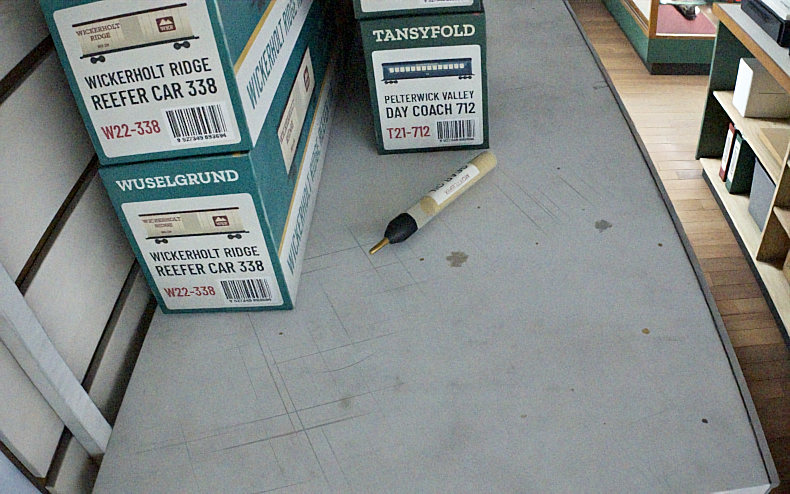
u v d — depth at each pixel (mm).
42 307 289
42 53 299
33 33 280
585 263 384
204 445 314
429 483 288
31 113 282
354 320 369
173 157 310
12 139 267
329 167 488
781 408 2033
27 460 265
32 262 292
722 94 2701
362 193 459
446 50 431
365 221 435
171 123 296
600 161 461
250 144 304
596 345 337
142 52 270
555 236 405
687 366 319
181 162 310
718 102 2776
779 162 2273
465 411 316
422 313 368
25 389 269
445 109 463
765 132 2382
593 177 448
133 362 380
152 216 334
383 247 413
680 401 304
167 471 303
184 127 297
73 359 313
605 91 539
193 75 279
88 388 328
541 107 526
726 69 2657
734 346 2268
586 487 277
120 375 362
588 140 483
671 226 401
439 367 338
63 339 305
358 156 495
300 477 296
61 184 310
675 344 331
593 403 310
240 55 288
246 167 311
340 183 471
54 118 303
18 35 268
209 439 316
